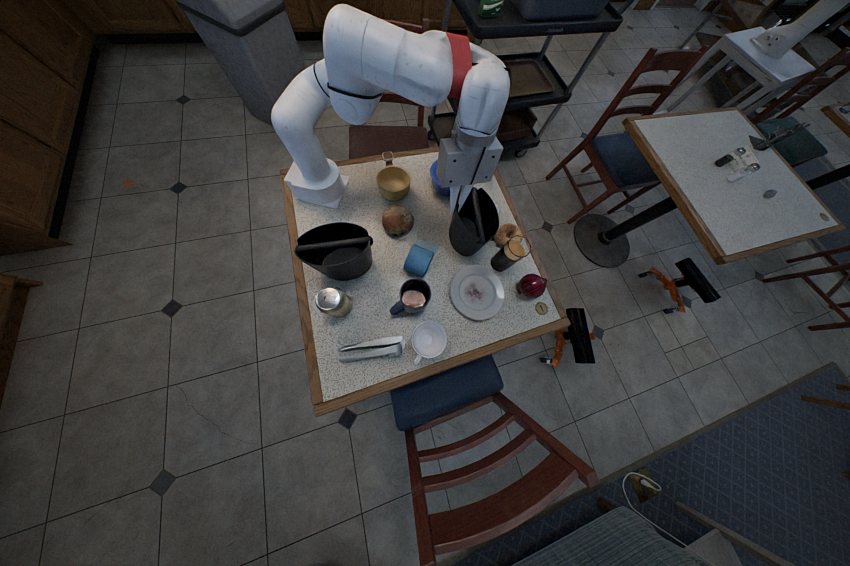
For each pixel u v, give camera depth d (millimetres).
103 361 1133
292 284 1364
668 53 1130
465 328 664
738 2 2478
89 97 1609
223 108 1720
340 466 1113
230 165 1572
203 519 995
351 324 629
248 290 1323
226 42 1219
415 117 1934
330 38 327
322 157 621
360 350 610
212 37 1235
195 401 1126
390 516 1075
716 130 1136
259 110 1609
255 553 981
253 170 1581
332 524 1041
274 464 1085
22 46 1260
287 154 1657
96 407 1073
